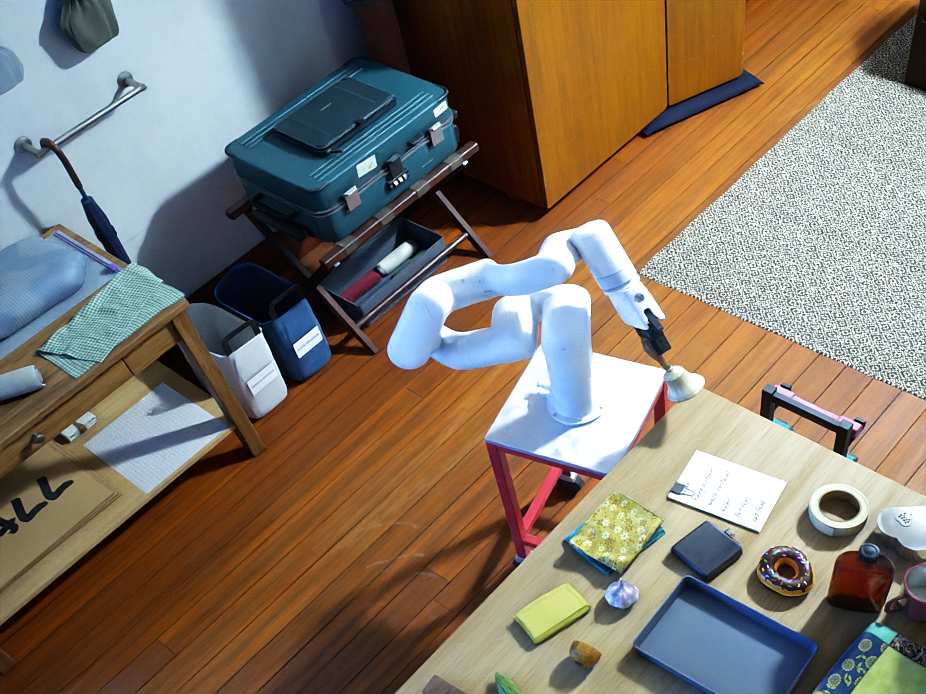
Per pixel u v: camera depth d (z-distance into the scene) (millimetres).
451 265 3723
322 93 3182
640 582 2069
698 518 2138
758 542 2085
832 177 3714
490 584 2922
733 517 2121
